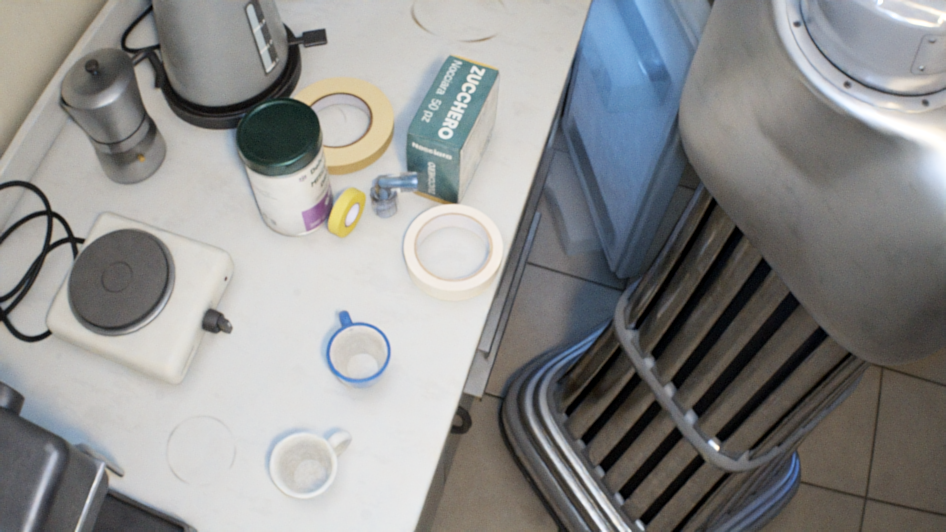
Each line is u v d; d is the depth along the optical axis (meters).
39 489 0.476
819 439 1.742
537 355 1.812
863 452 1.729
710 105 0.672
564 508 1.526
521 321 1.848
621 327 1.139
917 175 0.505
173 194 0.919
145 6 1.060
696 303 0.975
